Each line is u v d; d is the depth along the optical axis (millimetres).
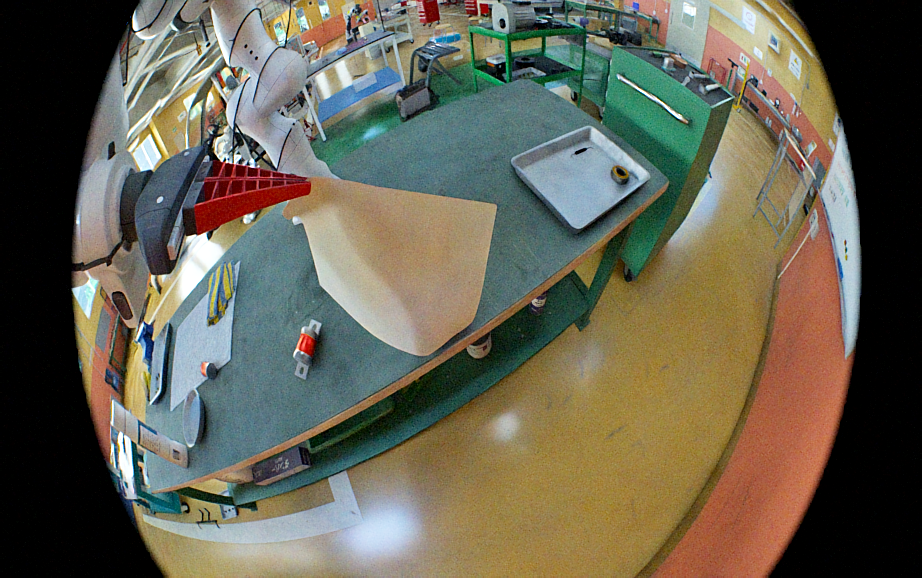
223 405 364
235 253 633
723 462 580
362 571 683
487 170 610
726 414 735
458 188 588
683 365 964
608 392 1006
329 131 2843
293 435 339
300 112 2466
